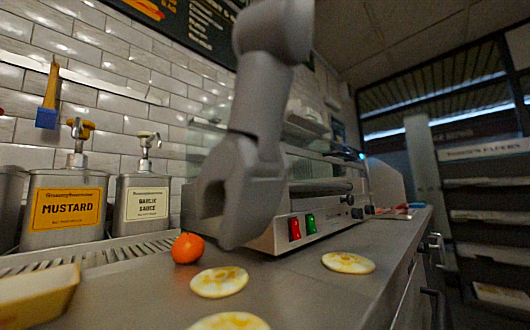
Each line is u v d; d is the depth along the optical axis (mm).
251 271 279
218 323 156
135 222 446
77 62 581
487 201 1751
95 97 600
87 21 614
